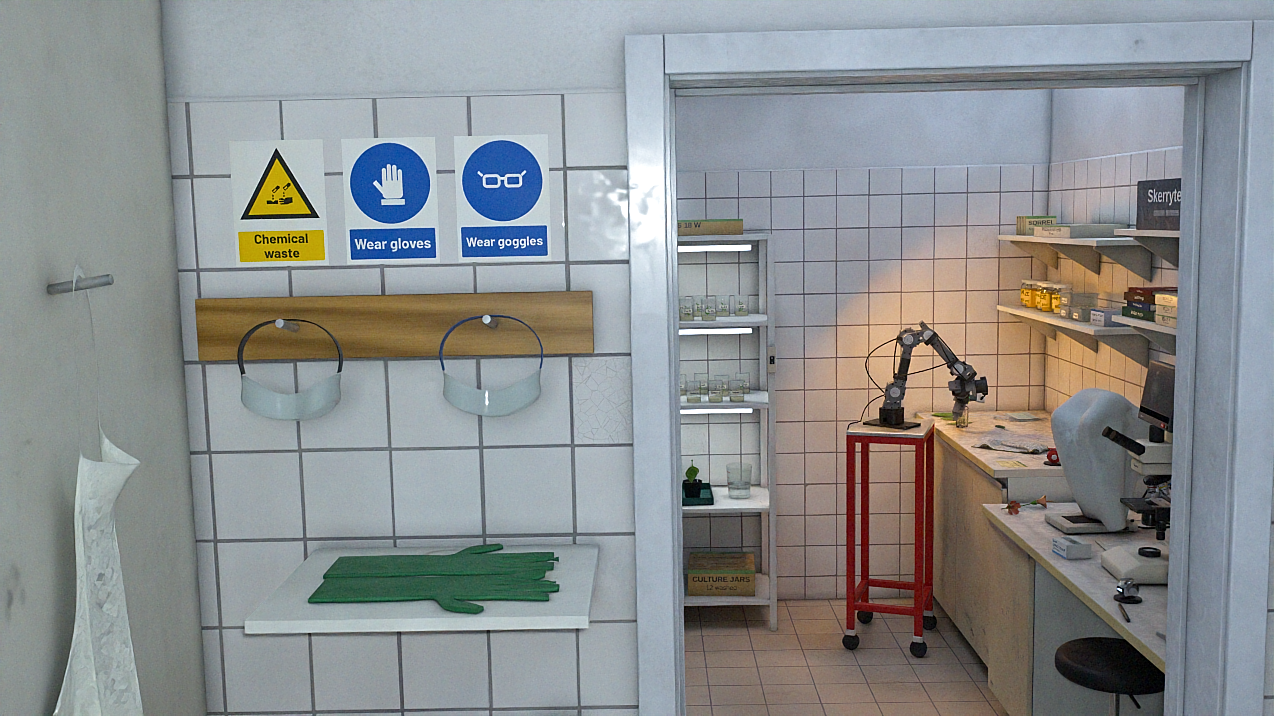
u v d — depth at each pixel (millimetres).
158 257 1847
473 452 1956
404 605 1673
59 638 1517
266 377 1945
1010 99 5408
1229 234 1919
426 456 1957
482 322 1910
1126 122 4566
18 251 1436
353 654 1999
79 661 1518
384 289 1927
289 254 1918
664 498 1945
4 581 1391
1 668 1381
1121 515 3805
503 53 1887
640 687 1983
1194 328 2038
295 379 1946
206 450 1961
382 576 1804
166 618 1850
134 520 1743
